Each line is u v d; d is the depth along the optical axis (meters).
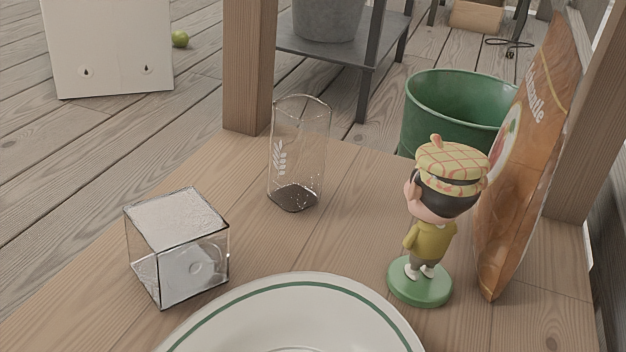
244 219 0.631
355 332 0.476
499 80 0.975
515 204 0.497
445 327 0.522
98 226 0.994
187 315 0.501
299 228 0.628
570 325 0.541
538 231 0.672
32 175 1.107
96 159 1.181
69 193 1.069
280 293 0.501
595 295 0.722
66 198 1.059
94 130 1.286
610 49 0.575
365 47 1.488
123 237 0.583
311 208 0.664
